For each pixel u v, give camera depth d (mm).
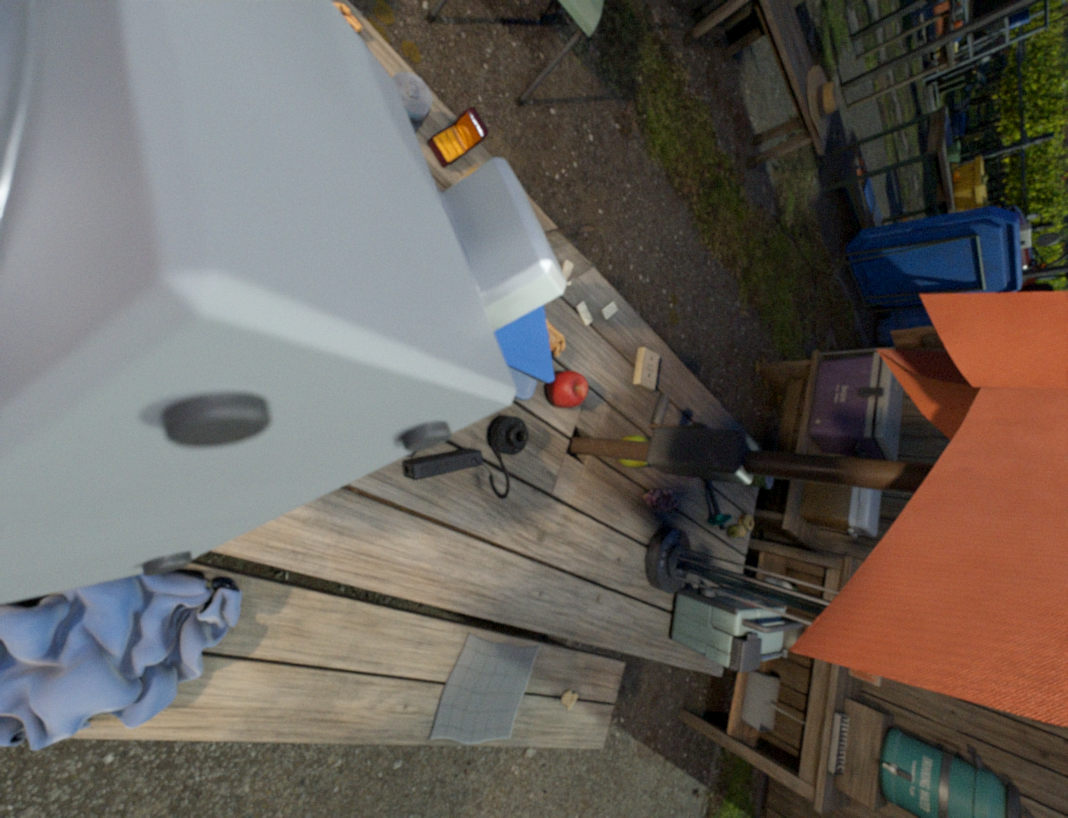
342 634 894
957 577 284
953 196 4112
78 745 946
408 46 1461
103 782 970
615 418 973
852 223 4971
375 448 52
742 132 3134
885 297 4948
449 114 706
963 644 250
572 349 886
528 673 1212
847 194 4861
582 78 2030
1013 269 4043
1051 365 370
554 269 67
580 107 2018
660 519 1083
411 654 990
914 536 321
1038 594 260
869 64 5539
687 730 2553
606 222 2130
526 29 1809
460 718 1070
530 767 1773
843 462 533
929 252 4239
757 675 2416
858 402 2653
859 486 523
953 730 2087
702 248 2721
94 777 961
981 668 236
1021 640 243
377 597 1375
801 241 3866
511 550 1724
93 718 658
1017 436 361
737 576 913
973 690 229
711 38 2849
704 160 2749
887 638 265
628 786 2187
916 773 1889
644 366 1014
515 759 1724
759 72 3342
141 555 59
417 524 661
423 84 605
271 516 66
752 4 2747
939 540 311
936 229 4023
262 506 59
